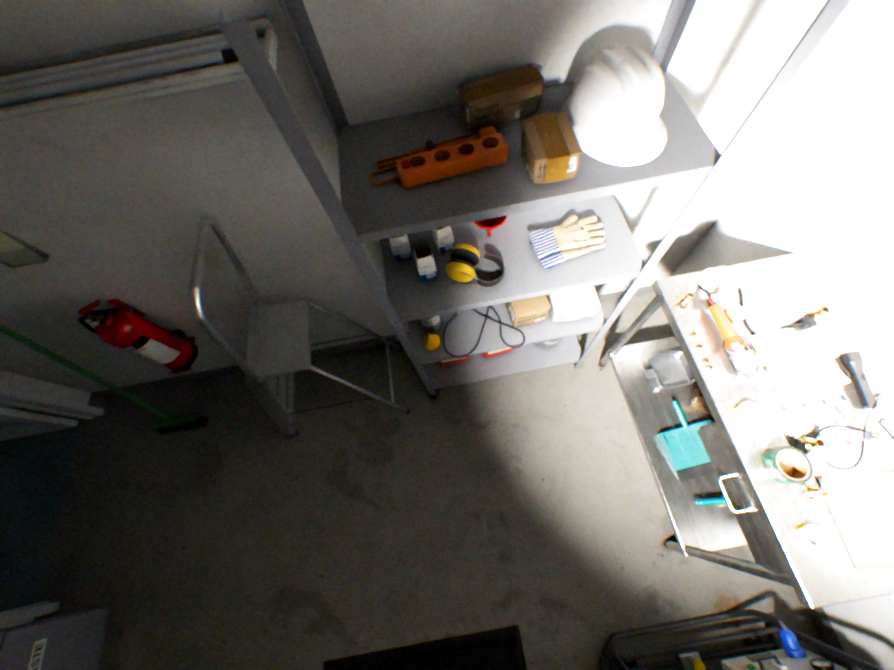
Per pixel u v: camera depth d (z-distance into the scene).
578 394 2.012
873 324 1.112
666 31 0.878
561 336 1.584
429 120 0.933
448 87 0.915
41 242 1.127
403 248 1.214
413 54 0.835
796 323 1.183
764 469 1.032
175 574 1.814
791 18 0.906
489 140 0.838
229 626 1.707
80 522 1.952
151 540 1.887
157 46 0.719
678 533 1.542
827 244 1.200
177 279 1.387
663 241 1.030
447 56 0.851
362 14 0.752
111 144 0.900
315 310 1.755
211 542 1.860
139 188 1.020
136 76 0.696
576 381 2.042
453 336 1.613
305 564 1.785
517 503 1.818
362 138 0.926
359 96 0.898
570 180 0.813
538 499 1.817
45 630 1.503
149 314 1.557
